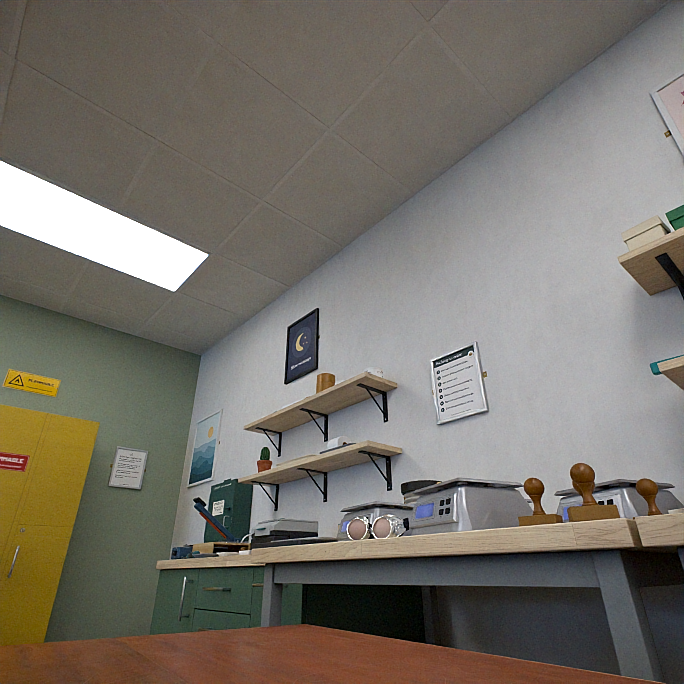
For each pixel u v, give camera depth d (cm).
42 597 257.1
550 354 160.9
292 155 227.4
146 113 206.1
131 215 263.8
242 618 156.8
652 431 129.9
